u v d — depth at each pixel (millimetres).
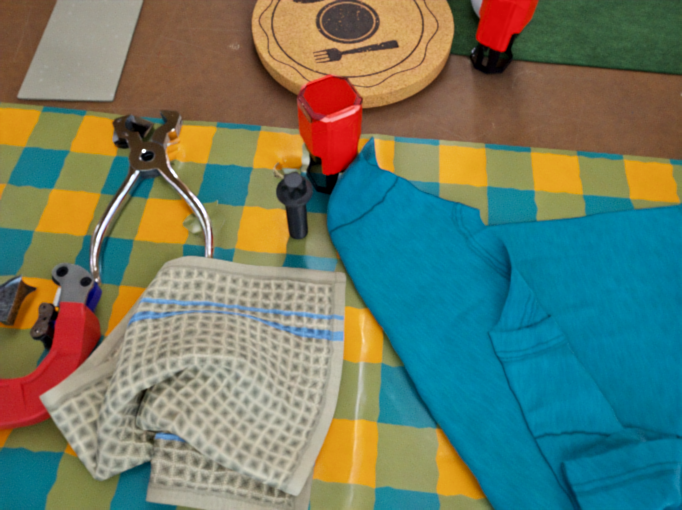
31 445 366
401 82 511
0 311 393
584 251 447
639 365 401
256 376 359
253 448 351
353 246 431
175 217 459
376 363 399
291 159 484
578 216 466
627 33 573
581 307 423
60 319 380
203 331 368
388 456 368
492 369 396
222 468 349
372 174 442
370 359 400
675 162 495
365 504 348
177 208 464
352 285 430
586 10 590
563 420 376
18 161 485
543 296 427
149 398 349
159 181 477
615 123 518
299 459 355
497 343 403
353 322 415
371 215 445
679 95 536
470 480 361
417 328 405
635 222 461
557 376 387
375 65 521
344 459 364
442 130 510
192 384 357
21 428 373
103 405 343
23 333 409
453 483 359
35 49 554
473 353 402
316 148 419
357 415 380
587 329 414
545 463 365
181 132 503
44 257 440
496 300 422
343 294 424
